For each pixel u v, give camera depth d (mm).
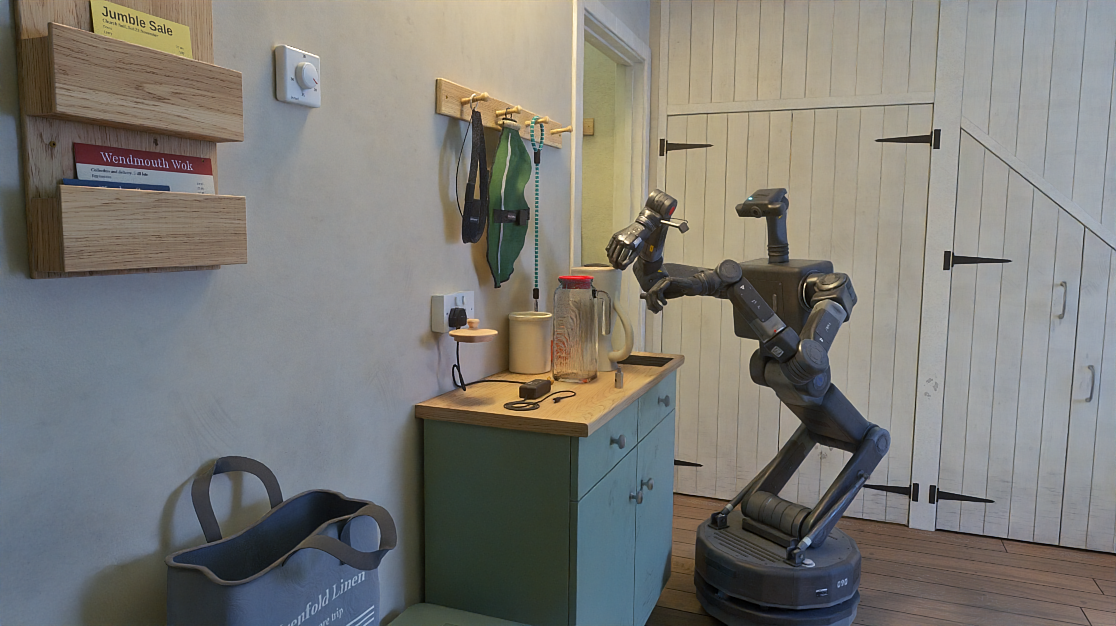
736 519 2594
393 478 1619
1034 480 2994
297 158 1294
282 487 1297
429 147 1692
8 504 870
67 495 936
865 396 3197
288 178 1276
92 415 963
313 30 1316
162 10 1017
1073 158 2850
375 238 1517
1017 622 2408
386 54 1522
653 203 2081
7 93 848
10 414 868
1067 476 2951
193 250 1021
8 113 850
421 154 1662
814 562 2260
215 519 1083
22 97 855
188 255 1014
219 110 1051
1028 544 3021
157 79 956
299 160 1299
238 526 1206
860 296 3169
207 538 1065
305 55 1266
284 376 1289
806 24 3151
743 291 1942
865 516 3241
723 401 3421
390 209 1561
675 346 3480
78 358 941
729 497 3451
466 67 1833
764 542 2403
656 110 3408
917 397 3120
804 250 3235
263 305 1235
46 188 882
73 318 933
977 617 2437
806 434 2663
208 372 1135
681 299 3450
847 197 3153
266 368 1248
